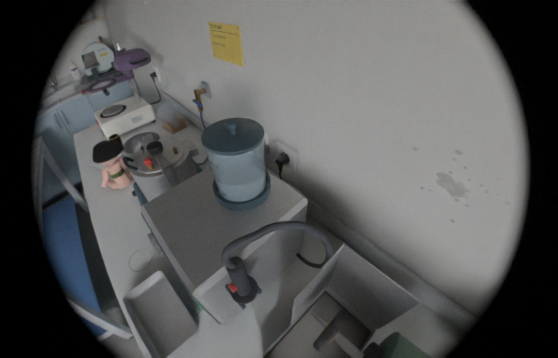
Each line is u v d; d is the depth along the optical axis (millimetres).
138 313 491
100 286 1330
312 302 492
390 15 296
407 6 273
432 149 348
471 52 243
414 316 487
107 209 737
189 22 721
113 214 722
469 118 284
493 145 273
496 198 298
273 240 421
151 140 685
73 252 1263
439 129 325
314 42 416
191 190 474
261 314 506
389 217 489
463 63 258
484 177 301
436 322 469
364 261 356
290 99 545
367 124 420
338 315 338
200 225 408
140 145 643
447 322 465
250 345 456
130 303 506
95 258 1483
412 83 323
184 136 1078
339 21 358
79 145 1043
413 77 318
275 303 526
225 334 472
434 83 299
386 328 473
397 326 474
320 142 540
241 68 632
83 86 1745
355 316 485
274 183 488
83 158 960
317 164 588
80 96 1634
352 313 489
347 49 375
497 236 317
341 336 334
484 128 274
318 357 425
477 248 356
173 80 1119
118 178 783
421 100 325
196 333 453
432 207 396
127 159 610
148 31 1071
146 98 1892
